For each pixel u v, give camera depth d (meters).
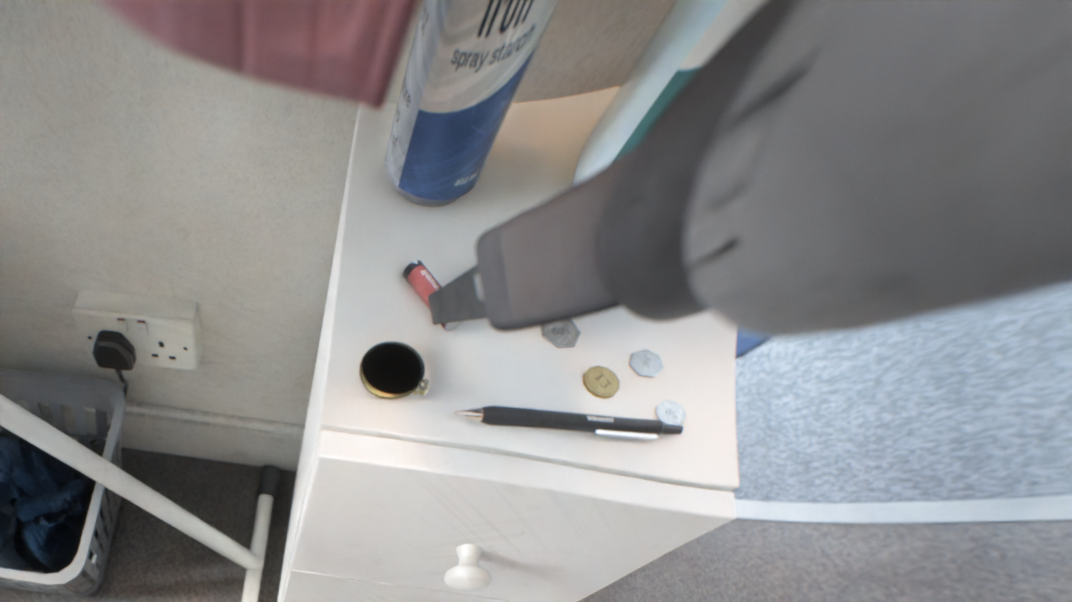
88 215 0.579
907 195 0.121
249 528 0.965
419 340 0.351
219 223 0.569
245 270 0.623
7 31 0.457
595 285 0.192
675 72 0.326
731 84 0.160
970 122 0.116
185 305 0.675
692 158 0.161
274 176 0.510
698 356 0.348
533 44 0.316
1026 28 0.114
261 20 0.143
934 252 0.125
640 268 0.176
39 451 0.752
